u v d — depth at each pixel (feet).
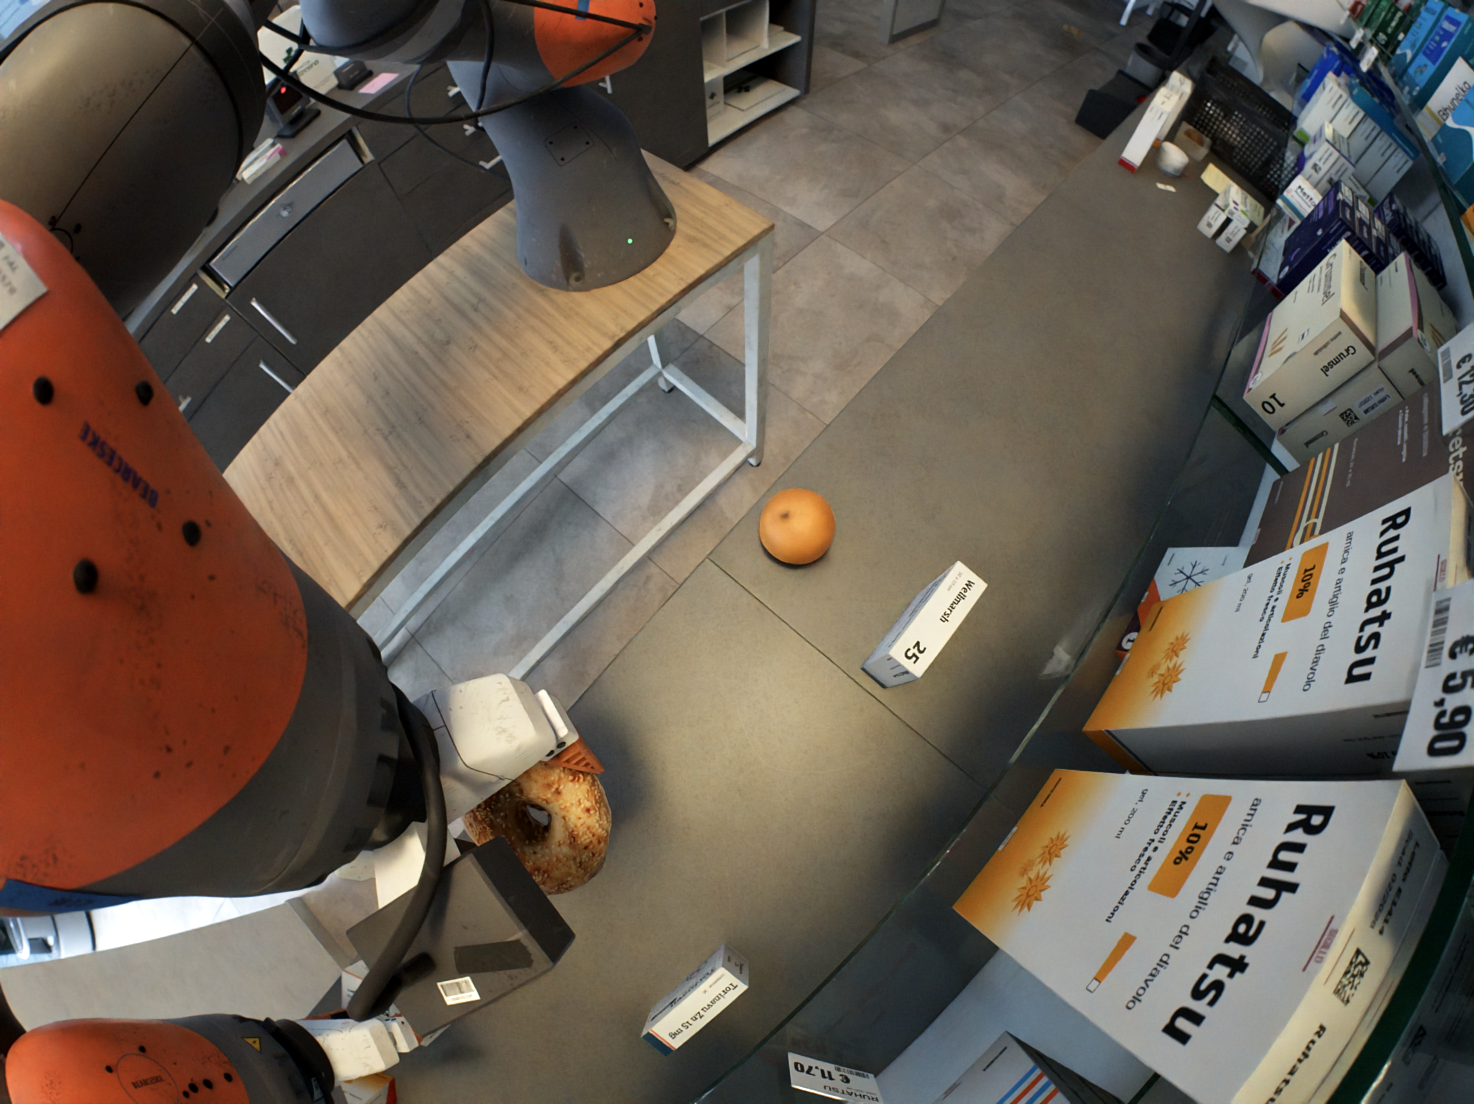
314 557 2.209
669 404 5.468
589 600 4.585
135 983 1.945
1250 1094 0.197
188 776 0.247
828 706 1.831
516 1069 1.528
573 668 4.905
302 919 4.118
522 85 1.521
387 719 0.515
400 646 4.955
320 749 0.385
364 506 2.258
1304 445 0.956
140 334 2.445
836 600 1.908
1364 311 0.702
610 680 1.856
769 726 1.819
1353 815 0.277
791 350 5.597
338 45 0.832
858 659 1.863
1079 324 2.174
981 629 1.880
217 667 0.277
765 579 1.927
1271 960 0.265
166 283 2.460
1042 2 8.183
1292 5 1.463
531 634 4.975
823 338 5.630
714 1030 1.580
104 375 0.194
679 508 4.752
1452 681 0.189
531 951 0.515
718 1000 1.428
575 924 1.670
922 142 6.450
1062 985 0.470
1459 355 0.257
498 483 5.309
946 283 5.816
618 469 5.318
